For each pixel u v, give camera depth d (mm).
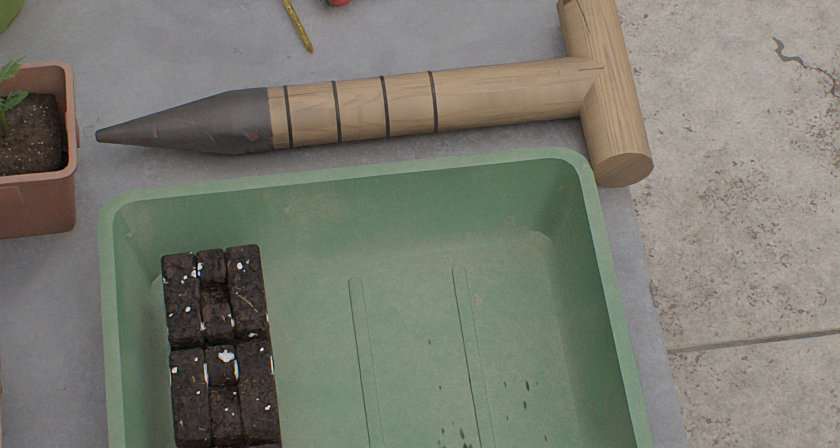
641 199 2049
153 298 958
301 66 1043
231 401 889
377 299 962
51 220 971
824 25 2175
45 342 952
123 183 1002
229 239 957
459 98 996
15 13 1050
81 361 946
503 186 956
